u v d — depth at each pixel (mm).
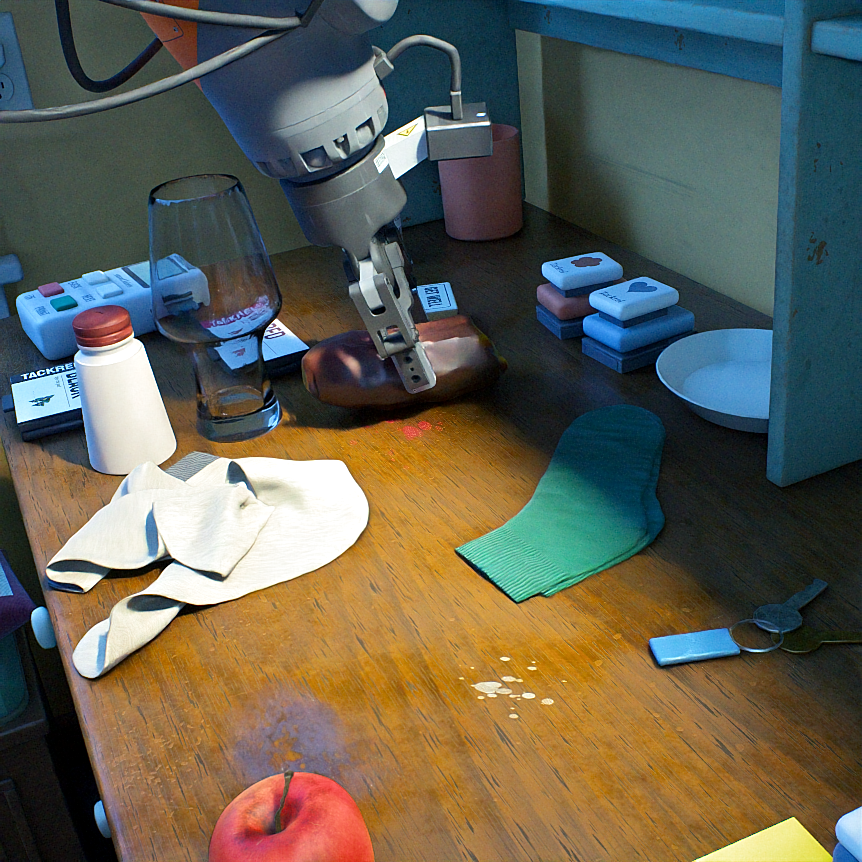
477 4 1168
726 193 1000
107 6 1288
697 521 685
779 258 647
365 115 714
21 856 1171
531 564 654
